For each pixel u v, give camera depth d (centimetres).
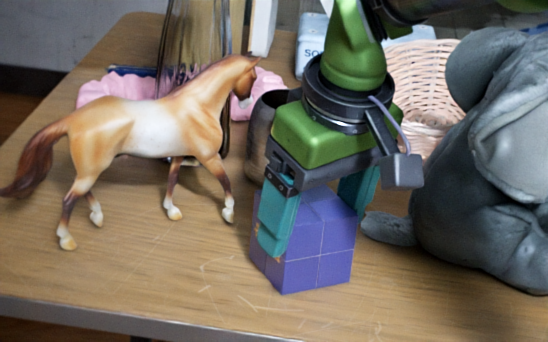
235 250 93.4
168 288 86.8
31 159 87.1
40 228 92.9
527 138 87.2
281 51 140.4
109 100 87.7
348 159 81.4
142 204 98.9
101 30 293.2
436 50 127.4
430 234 92.8
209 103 91.5
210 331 83.2
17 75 299.3
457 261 93.1
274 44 142.6
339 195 90.6
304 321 84.8
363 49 74.7
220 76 91.8
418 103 126.0
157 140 88.7
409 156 74.4
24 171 87.5
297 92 82.9
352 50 74.8
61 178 101.6
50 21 292.8
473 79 95.0
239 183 105.0
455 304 89.6
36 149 86.7
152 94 115.7
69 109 116.1
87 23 292.6
